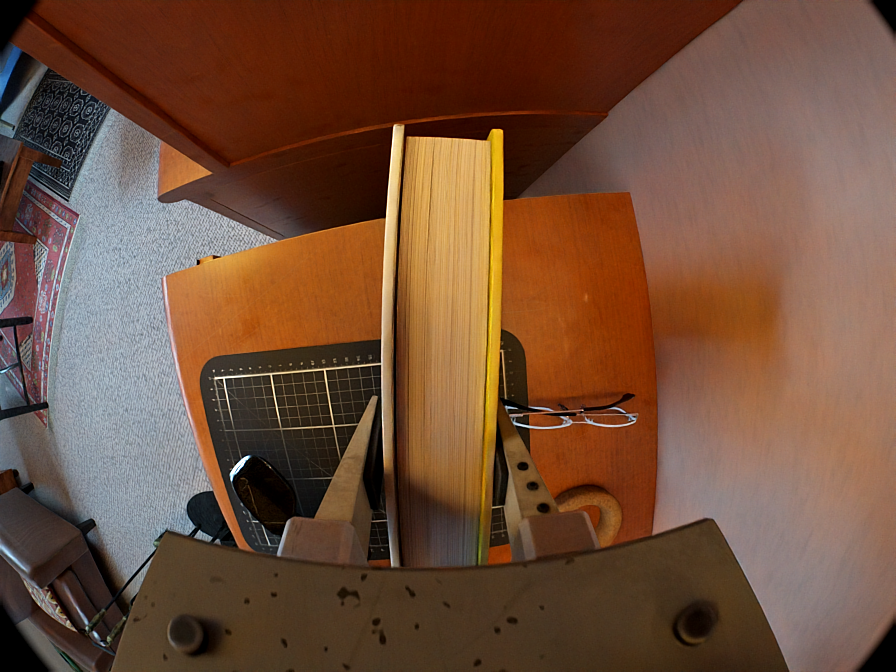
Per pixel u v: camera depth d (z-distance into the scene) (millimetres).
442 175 83
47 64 50
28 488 818
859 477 99
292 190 395
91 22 54
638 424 342
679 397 305
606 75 238
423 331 85
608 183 359
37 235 830
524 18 165
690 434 290
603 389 334
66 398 918
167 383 992
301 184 384
